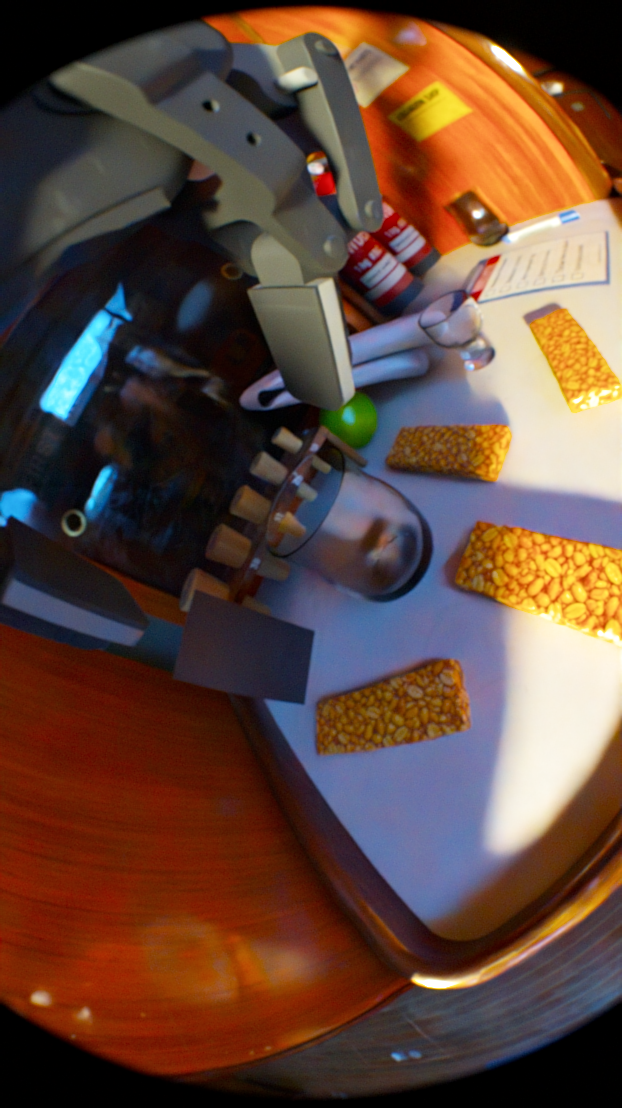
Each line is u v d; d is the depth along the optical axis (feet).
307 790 0.625
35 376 1.093
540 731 0.348
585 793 0.234
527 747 0.351
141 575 1.420
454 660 0.512
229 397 2.124
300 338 0.208
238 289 1.310
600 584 0.326
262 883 0.359
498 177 0.529
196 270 1.201
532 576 0.431
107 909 0.169
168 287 1.097
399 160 0.681
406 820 0.439
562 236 0.506
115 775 0.454
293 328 0.202
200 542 2.266
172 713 0.774
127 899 0.207
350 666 0.754
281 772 0.660
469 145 0.407
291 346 0.223
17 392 1.000
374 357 0.853
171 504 2.129
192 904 0.256
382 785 0.523
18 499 1.237
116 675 0.780
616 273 0.331
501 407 0.651
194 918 0.229
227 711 0.936
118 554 1.506
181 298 0.977
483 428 0.625
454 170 0.616
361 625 0.784
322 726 0.671
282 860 0.436
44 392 0.971
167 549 2.178
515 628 0.464
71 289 0.873
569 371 0.448
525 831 0.271
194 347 1.930
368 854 0.446
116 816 0.360
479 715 0.448
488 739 0.412
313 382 0.249
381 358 0.889
